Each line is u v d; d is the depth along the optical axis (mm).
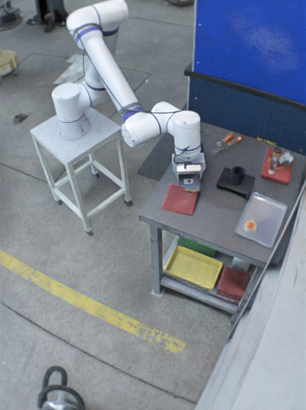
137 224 2554
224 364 1369
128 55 4032
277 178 1593
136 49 4125
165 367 1939
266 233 1445
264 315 1064
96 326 2099
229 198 1564
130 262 2369
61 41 4393
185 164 1345
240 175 1506
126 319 2127
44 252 2421
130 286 2263
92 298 2213
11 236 2503
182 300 2199
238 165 1685
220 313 2138
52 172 2880
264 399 534
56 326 2094
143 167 2878
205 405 1263
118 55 4041
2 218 2603
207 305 2173
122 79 1337
